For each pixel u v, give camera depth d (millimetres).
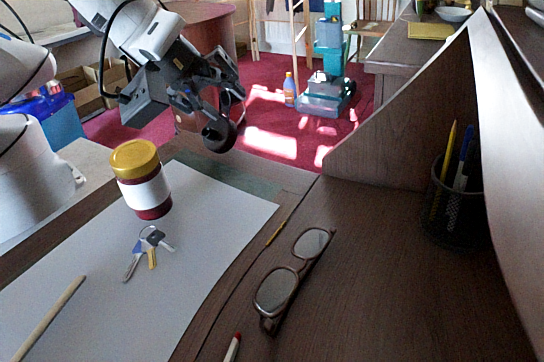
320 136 1848
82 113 2084
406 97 374
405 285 276
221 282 292
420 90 362
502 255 70
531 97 112
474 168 335
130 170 340
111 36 383
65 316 286
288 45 3261
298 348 239
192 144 577
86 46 2534
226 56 486
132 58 400
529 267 65
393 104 386
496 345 245
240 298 276
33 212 571
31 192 566
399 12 2616
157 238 341
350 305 263
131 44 385
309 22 2740
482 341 245
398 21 893
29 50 557
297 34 3085
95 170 717
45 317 282
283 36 3172
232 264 314
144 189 355
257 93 2479
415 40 712
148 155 372
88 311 284
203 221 382
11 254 357
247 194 440
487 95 142
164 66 424
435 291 270
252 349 241
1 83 514
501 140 102
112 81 2267
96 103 2202
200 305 271
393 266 296
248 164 515
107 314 278
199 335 253
